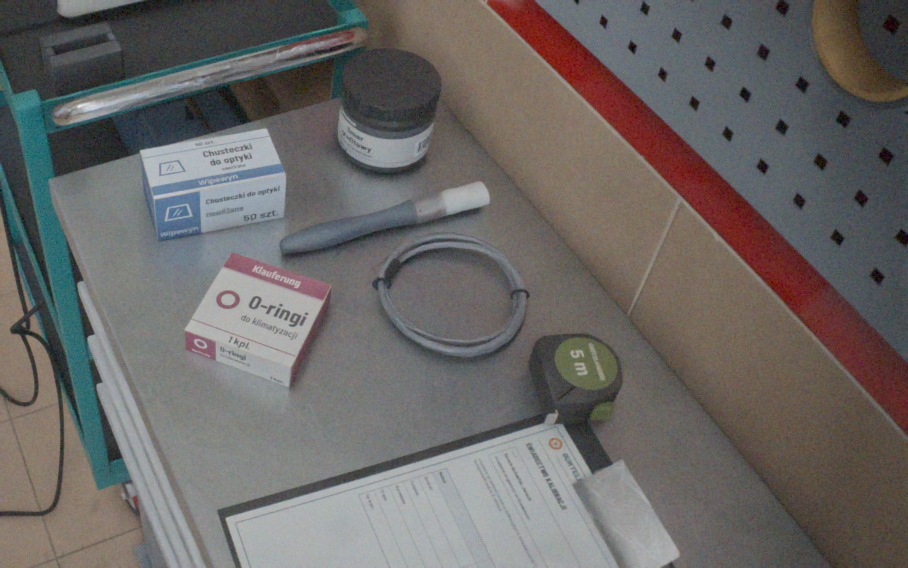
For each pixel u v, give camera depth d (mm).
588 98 879
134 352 880
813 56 559
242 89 1794
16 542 1691
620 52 798
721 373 811
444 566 739
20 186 1592
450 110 1119
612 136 863
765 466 787
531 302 925
